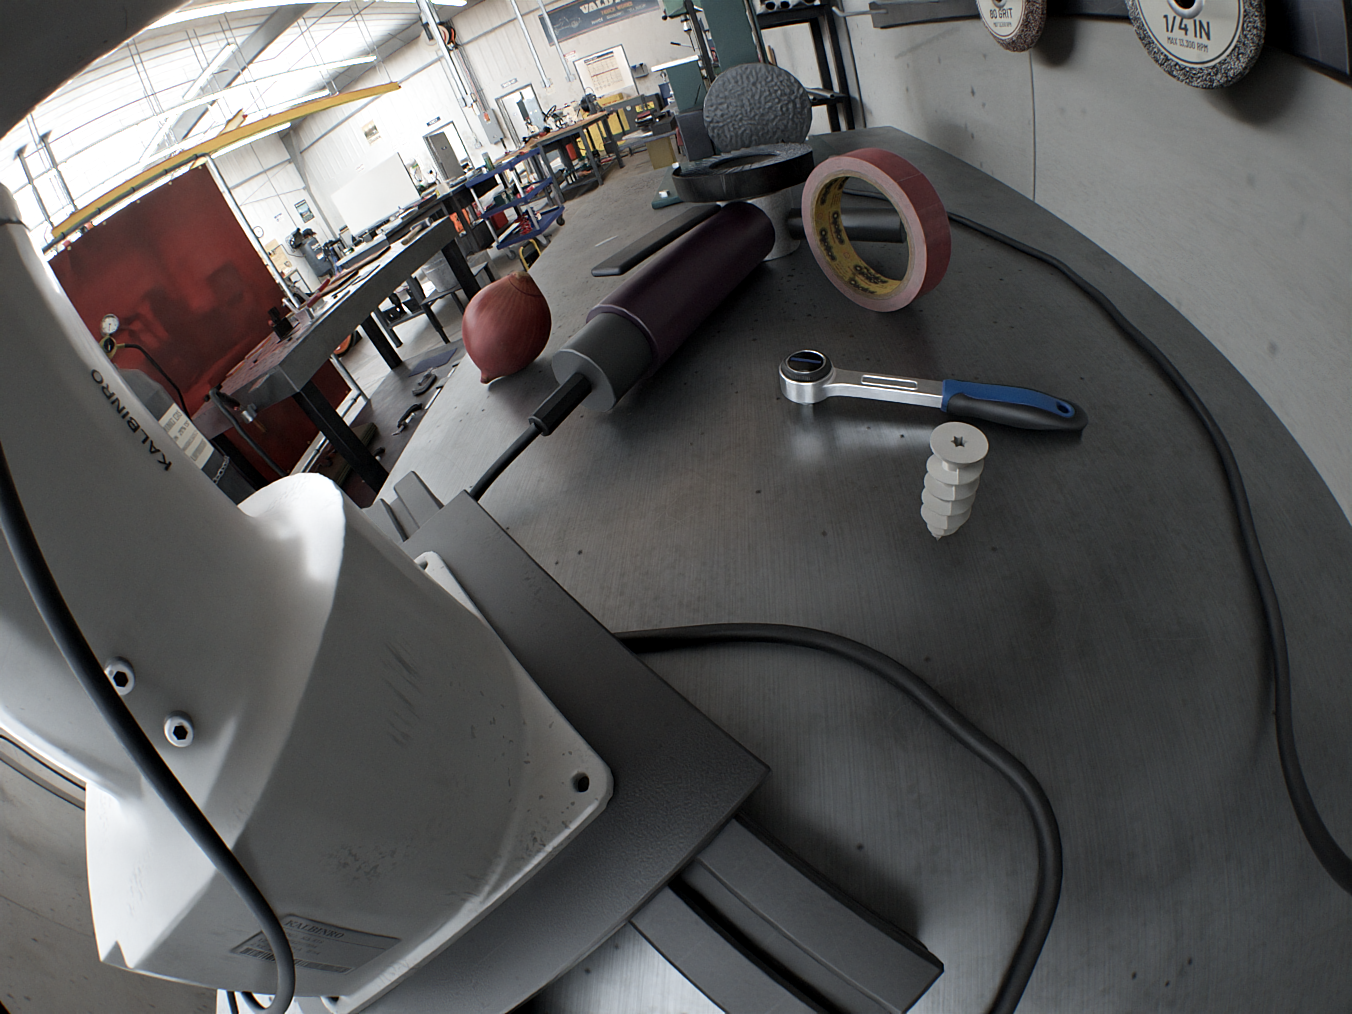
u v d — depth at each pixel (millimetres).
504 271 3938
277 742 56
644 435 279
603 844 101
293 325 1409
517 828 104
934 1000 79
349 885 62
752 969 77
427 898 79
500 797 103
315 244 8996
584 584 219
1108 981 59
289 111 3668
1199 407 169
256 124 3263
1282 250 113
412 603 101
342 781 64
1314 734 65
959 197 418
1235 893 53
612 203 731
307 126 8012
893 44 563
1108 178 252
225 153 6436
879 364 266
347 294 1367
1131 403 193
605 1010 98
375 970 73
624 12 6882
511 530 257
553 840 100
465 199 3684
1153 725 106
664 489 246
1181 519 146
